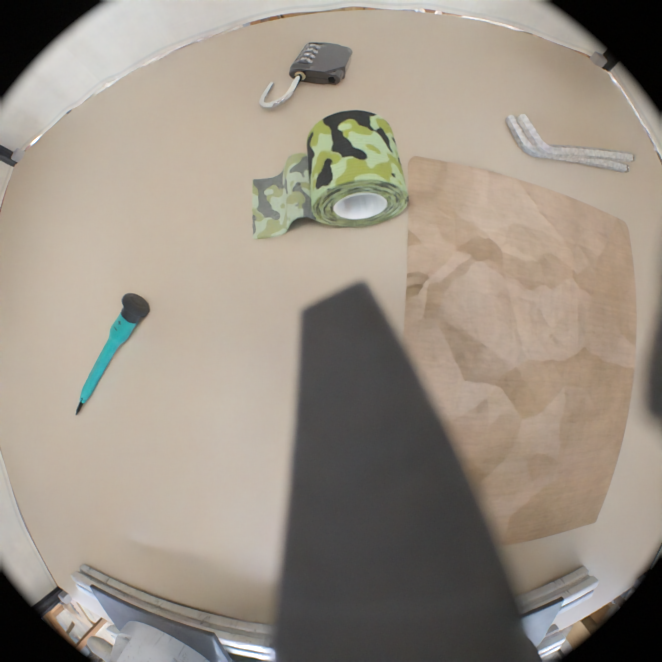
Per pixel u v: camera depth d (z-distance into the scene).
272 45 0.175
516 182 0.153
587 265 0.147
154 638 0.125
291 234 0.168
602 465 0.141
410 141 0.162
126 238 0.180
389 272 0.162
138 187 0.181
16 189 0.210
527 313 0.152
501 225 0.155
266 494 0.166
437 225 0.159
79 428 0.183
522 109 0.153
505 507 0.150
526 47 0.151
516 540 0.147
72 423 0.184
